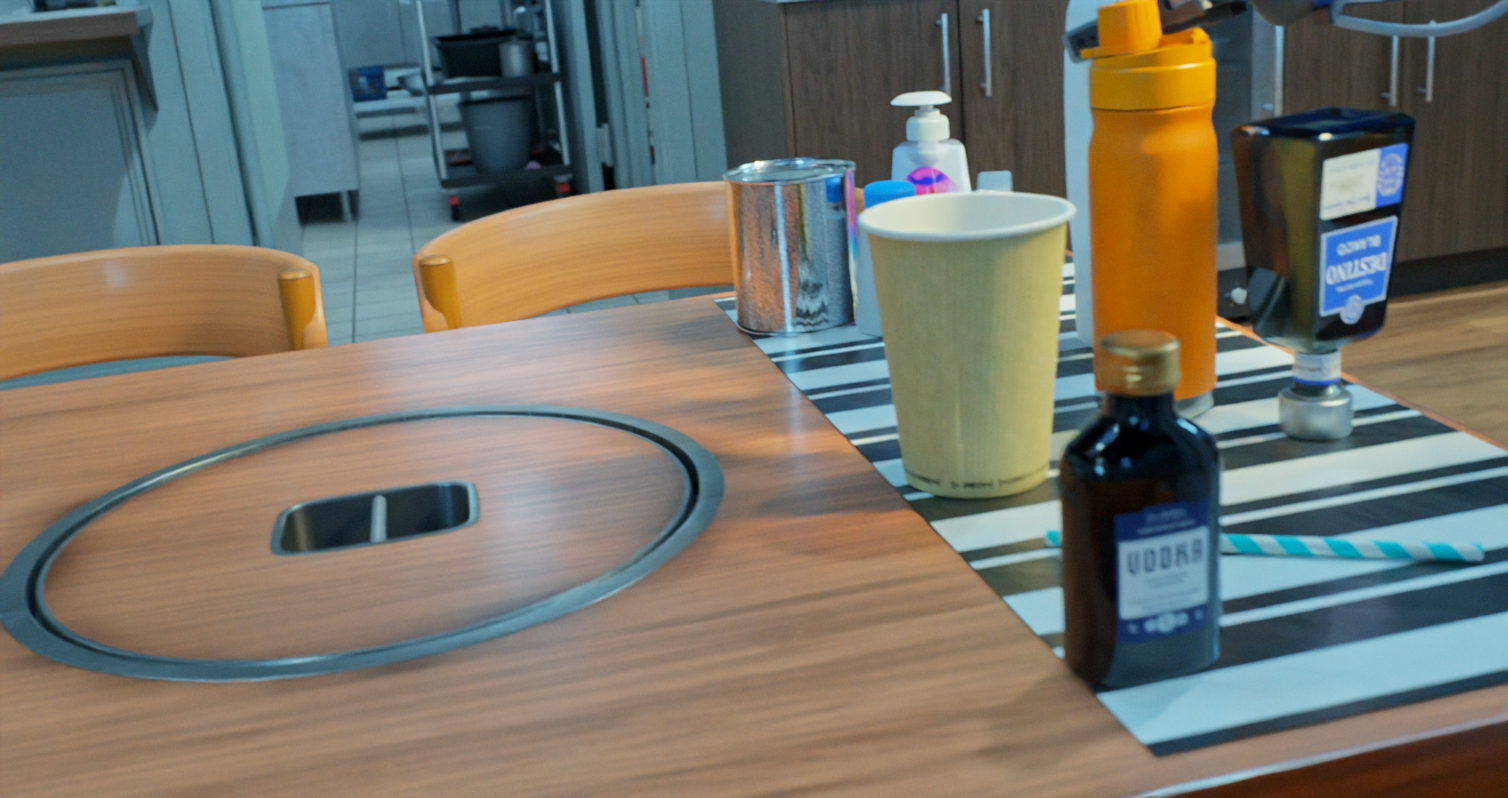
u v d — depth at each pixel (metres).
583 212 1.596
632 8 5.662
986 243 0.786
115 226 3.673
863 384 1.055
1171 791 0.562
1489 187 3.786
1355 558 0.732
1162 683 0.634
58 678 0.723
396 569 0.818
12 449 1.073
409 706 0.669
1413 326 3.650
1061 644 0.673
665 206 1.618
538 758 0.619
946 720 0.621
